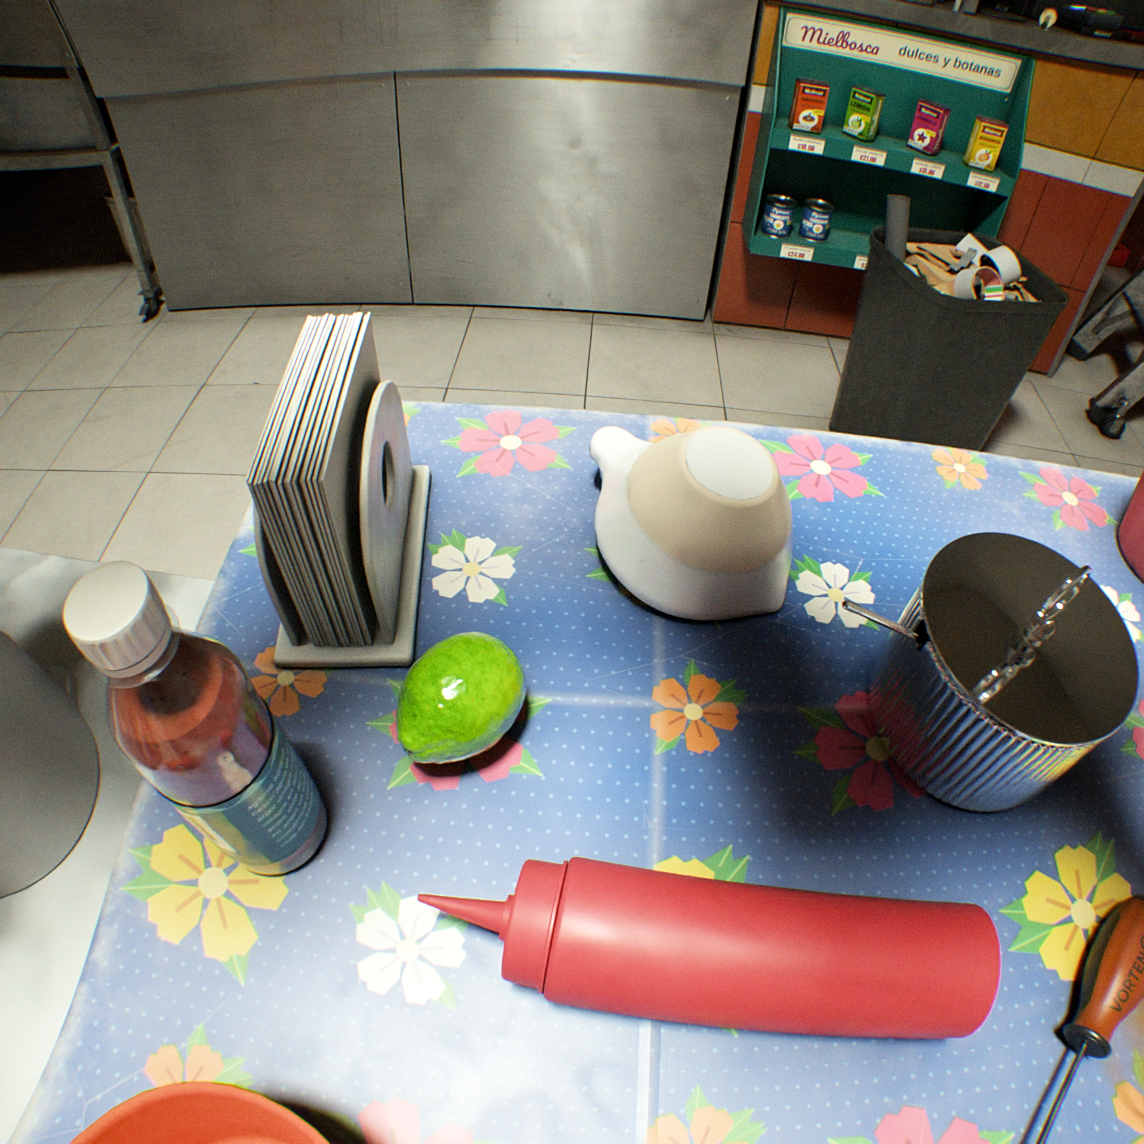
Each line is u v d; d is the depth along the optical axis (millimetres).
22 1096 274
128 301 1971
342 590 301
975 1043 233
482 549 383
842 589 379
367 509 286
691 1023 242
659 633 356
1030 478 452
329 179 1618
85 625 156
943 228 1629
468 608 359
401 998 242
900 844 290
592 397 1687
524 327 1869
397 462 353
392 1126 210
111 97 1398
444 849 282
